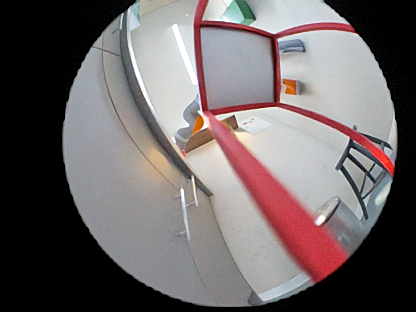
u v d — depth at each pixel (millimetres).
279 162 720
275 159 756
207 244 236
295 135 891
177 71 1424
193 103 714
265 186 71
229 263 214
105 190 59
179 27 919
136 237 61
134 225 78
